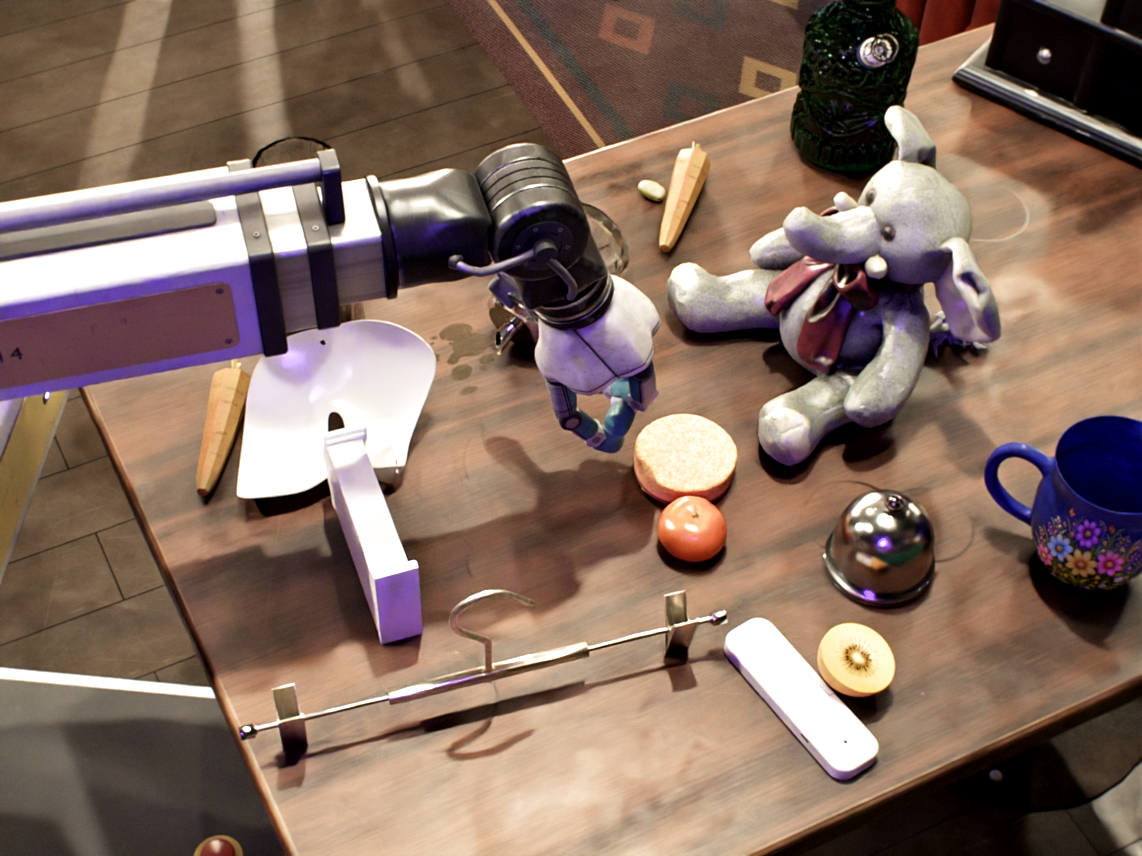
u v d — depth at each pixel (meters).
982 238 1.622
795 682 1.305
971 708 1.308
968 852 2.053
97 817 1.792
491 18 3.018
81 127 2.836
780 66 2.945
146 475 1.437
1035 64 1.711
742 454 1.458
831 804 1.257
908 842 2.060
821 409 1.442
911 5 2.549
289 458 1.447
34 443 1.292
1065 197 1.658
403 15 3.028
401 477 1.439
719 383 1.507
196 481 1.434
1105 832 2.071
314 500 1.423
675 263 1.598
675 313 1.527
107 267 1.111
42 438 1.309
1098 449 1.363
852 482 1.441
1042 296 1.576
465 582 1.374
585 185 1.662
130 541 2.321
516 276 1.207
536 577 1.378
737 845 1.236
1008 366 1.523
